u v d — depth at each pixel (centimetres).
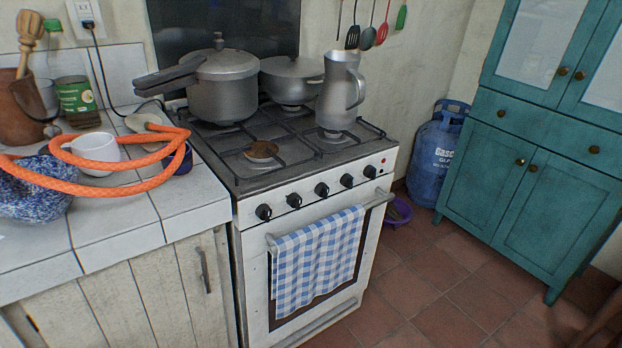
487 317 155.2
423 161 203.0
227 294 97.7
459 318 154.0
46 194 57.0
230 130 105.7
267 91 112.7
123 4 95.7
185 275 81.7
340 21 134.1
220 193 73.6
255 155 89.7
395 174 225.7
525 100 144.4
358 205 97.8
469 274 175.8
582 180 134.6
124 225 63.9
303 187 88.2
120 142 82.7
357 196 103.8
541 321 155.0
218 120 98.4
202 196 72.4
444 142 191.4
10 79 85.7
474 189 175.1
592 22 117.9
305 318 123.3
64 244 59.2
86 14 88.8
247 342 116.9
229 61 93.3
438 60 192.1
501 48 144.5
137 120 97.8
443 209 194.1
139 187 63.1
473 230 181.7
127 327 79.2
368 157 98.3
